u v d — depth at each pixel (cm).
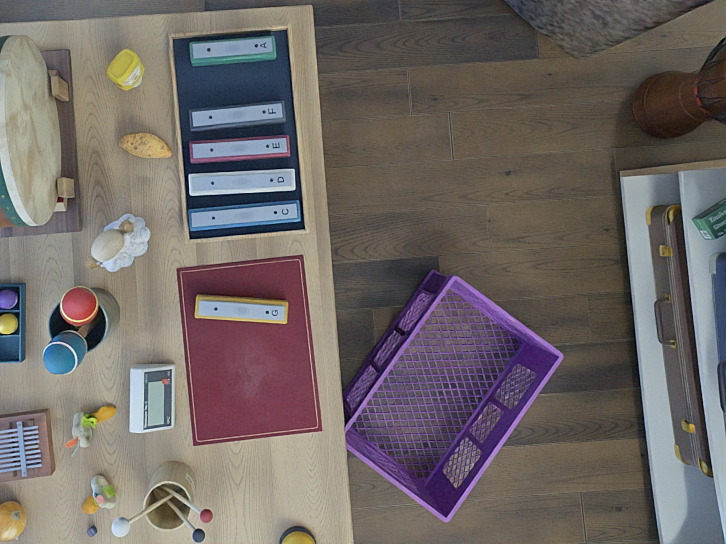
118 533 137.1
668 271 225.5
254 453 157.7
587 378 243.6
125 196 160.0
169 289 159.2
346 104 246.8
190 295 158.8
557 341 244.0
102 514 156.5
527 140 247.3
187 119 160.3
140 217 155.2
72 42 161.5
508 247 245.3
